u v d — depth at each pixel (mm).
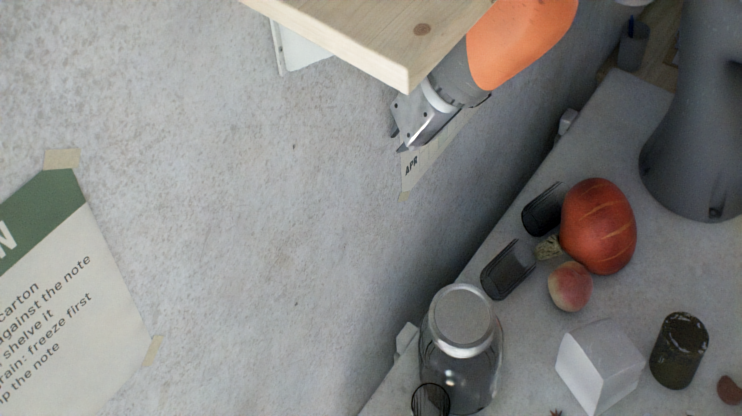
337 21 487
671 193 1394
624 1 832
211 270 816
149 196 690
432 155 1194
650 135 1541
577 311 1287
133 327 742
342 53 489
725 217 1376
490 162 1443
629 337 1247
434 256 1388
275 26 736
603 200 1232
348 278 1115
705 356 1212
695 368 1142
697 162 1337
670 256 1344
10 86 528
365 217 1082
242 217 825
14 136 547
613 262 1241
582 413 1169
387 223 1155
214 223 787
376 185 1071
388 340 1358
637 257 1349
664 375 1169
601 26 1708
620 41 1789
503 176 1544
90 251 654
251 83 748
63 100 571
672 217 1400
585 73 1751
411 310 1398
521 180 1662
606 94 1632
